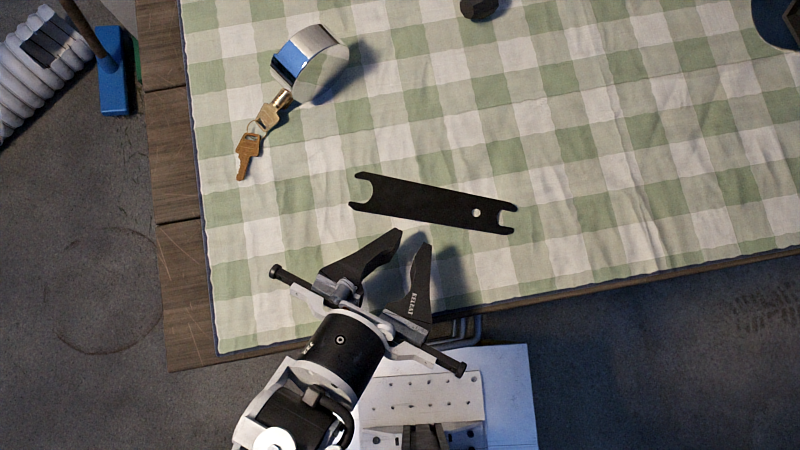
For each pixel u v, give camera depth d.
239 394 1.317
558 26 0.565
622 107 0.545
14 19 1.546
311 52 0.483
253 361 1.333
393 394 0.851
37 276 1.387
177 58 0.566
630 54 0.557
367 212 0.522
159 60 0.565
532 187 0.529
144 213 1.418
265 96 0.554
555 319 1.344
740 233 0.516
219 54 0.565
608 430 1.287
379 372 0.868
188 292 0.513
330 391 0.387
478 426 0.831
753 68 0.552
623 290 1.356
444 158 0.537
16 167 1.451
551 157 0.535
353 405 0.386
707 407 1.294
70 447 1.297
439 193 0.525
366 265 0.458
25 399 1.323
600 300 1.352
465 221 0.519
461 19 0.569
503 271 0.512
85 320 1.361
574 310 1.348
